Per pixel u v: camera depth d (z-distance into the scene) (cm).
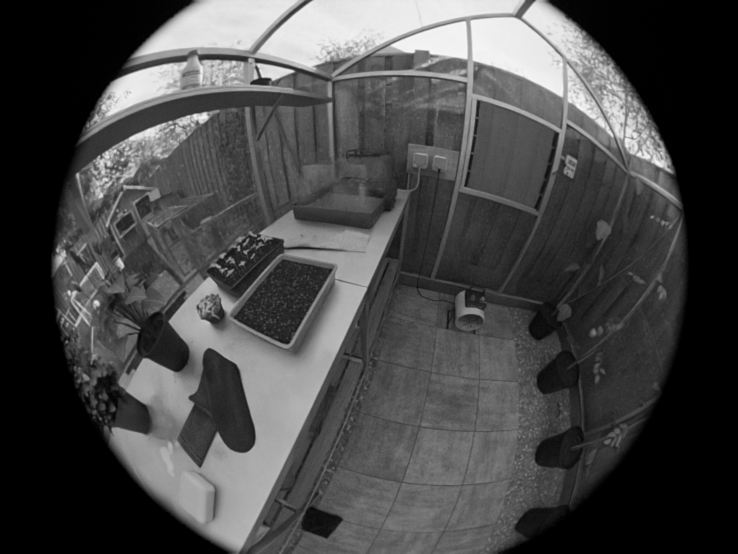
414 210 131.7
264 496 8.1
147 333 15.5
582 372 61.7
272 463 13.7
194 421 14.0
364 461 58.3
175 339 21.3
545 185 70.5
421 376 98.3
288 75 80.5
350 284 44.4
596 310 68.0
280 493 25.4
